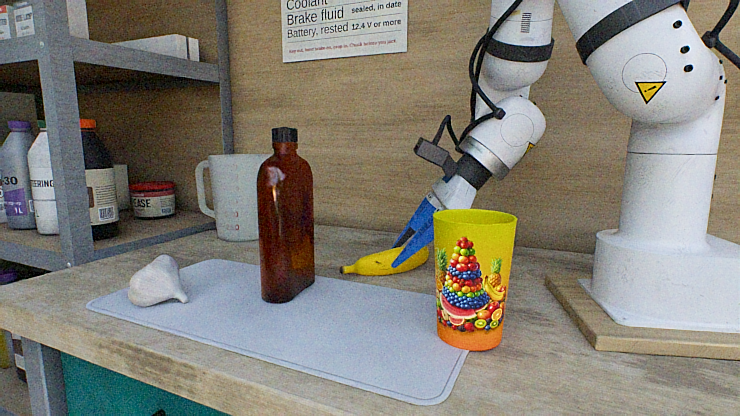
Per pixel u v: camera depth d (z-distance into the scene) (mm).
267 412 346
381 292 544
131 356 416
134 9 1122
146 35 1118
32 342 559
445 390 336
